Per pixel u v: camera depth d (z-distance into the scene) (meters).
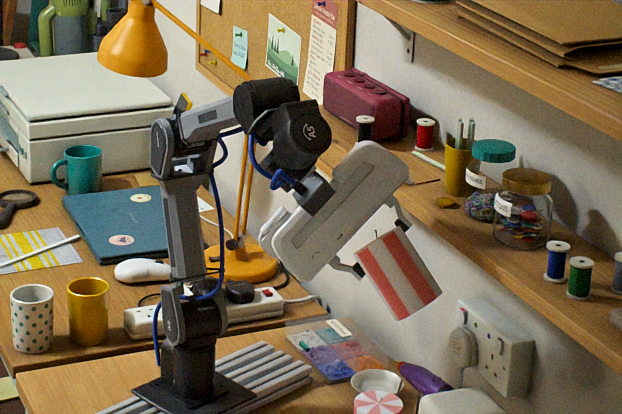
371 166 1.732
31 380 2.197
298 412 2.125
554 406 1.852
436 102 2.070
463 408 1.662
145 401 2.086
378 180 1.729
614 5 1.537
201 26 2.961
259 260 2.591
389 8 1.669
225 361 2.212
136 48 2.543
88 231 2.708
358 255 1.722
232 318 2.388
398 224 1.740
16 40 4.753
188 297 2.062
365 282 2.360
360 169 1.732
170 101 3.051
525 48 1.473
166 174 2.008
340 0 2.313
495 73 1.461
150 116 3.039
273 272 2.576
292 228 1.738
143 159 3.064
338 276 2.461
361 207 1.732
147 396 2.090
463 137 2.006
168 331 2.055
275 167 1.727
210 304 2.059
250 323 2.400
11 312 2.275
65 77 3.186
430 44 2.070
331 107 2.165
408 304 1.698
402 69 2.160
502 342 1.884
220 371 2.182
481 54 1.483
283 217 1.752
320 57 2.403
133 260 2.546
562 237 1.751
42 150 2.961
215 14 2.875
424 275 1.709
